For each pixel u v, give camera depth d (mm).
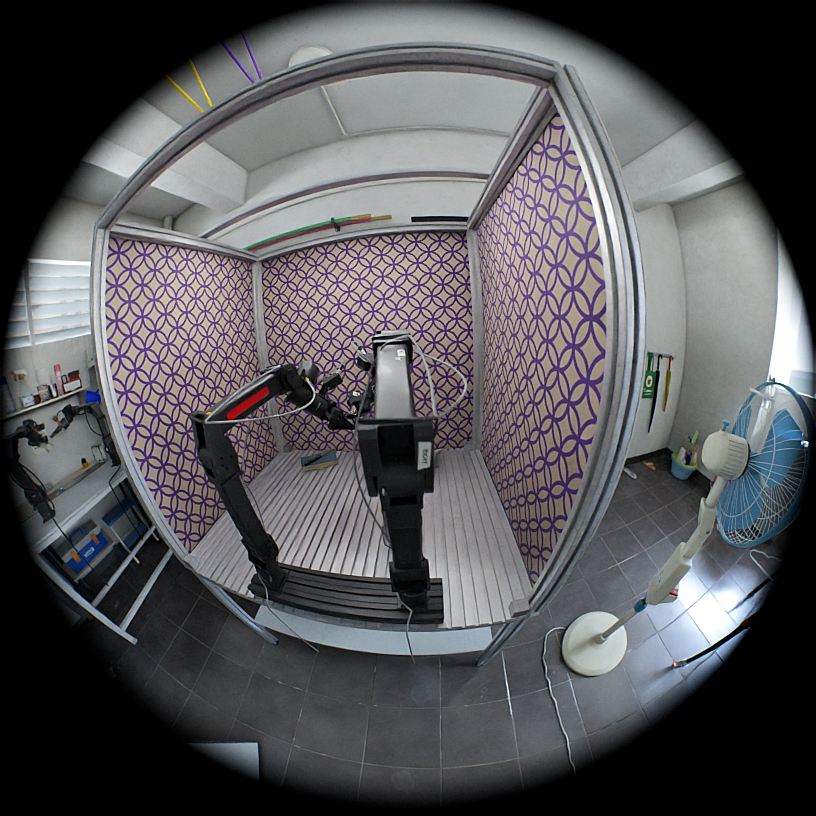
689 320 1276
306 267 979
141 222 852
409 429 284
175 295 513
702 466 1152
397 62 92
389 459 314
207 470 360
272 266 974
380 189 1286
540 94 115
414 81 520
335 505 849
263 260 949
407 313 1037
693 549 260
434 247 937
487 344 965
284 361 1125
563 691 342
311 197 1278
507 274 634
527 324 555
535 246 426
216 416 354
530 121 187
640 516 1198
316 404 612
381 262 968
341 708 403
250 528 408
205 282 651
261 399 463
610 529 1218
